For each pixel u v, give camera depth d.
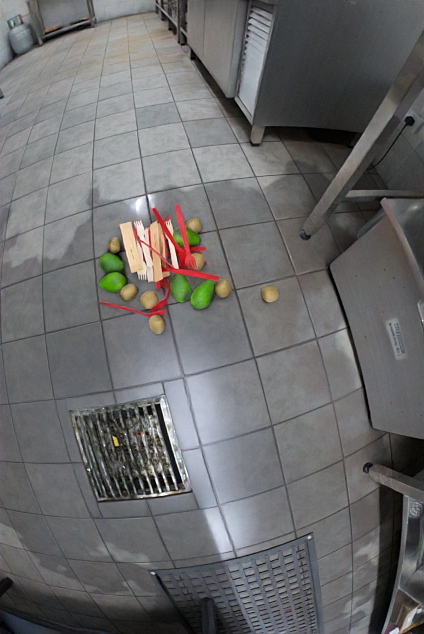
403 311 0.447
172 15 1.236
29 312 0.675
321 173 0.882
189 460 0.588
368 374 0.606
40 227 0.759
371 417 0.597
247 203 0.812
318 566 0.465
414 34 0.281
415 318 0.412
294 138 0.936
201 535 0.516
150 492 0.563
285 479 0.579
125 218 0.776
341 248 0.785
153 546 0.494
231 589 0.437
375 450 0.599
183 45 1.260
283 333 0.697
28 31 1.242
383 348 0.532
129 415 0.616
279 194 0.831
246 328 0.698
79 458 0.567
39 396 0.607
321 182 0.866
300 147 0.918
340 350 0.690
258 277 0.739
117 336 0.673
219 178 0.838
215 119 0.942
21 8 0.926
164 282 0.705
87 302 0.695
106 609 0.358
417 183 0.719
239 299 0.719
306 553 0.485
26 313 0.674
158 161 0.851
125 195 0.802
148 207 0.792
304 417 0.632
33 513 0.483
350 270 0.621
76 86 1.058
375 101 0.635
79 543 0.469
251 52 0.552
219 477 0.578
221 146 0.887
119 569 0.449
